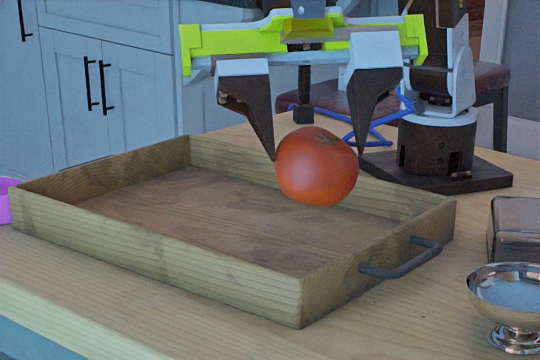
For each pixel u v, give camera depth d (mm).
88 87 2917
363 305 841
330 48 716
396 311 833
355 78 708
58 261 905
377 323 810
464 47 1067
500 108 3068
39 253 920
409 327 806
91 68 2935
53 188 994
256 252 922
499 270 811
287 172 700
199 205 1034
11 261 901
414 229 909
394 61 712
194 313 816
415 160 1127
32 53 3097
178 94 2729
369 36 711
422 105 1092
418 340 785
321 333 791
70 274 879
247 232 968
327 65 3199
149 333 780
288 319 795
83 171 1021
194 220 994
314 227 987
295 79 3096
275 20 691
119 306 823
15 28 3121
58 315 819
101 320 798
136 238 868
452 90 1076
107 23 2827
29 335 981
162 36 2687
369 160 1173
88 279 870
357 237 966
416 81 1086
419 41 727
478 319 824
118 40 2811
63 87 3070
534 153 4307
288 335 785
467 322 818
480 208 1077
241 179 1118
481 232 1010
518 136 4328
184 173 1131
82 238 913
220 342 770
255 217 1007
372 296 858
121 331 782
